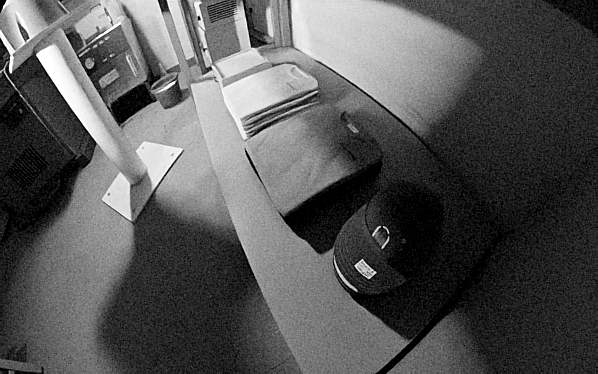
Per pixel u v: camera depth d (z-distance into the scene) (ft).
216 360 1.763
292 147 1.759
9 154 1.656
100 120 1.853
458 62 1.427
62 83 1.181
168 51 4.487
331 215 1.750
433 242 1.107
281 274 1.524
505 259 1.079
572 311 0.280
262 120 2.153
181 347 1.795
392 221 1.119
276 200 1.527
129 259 2.251
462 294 1.377
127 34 2.800
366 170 1.736
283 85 2.235
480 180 1.797
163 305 1.996
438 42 1.486
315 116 1.967
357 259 1.225
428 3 1.319
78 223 2.558
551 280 0.457
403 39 1.802
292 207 1.500
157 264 2.231
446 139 1.995
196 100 2.803
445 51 1.479
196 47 3.105
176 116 3.795
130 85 3.571
